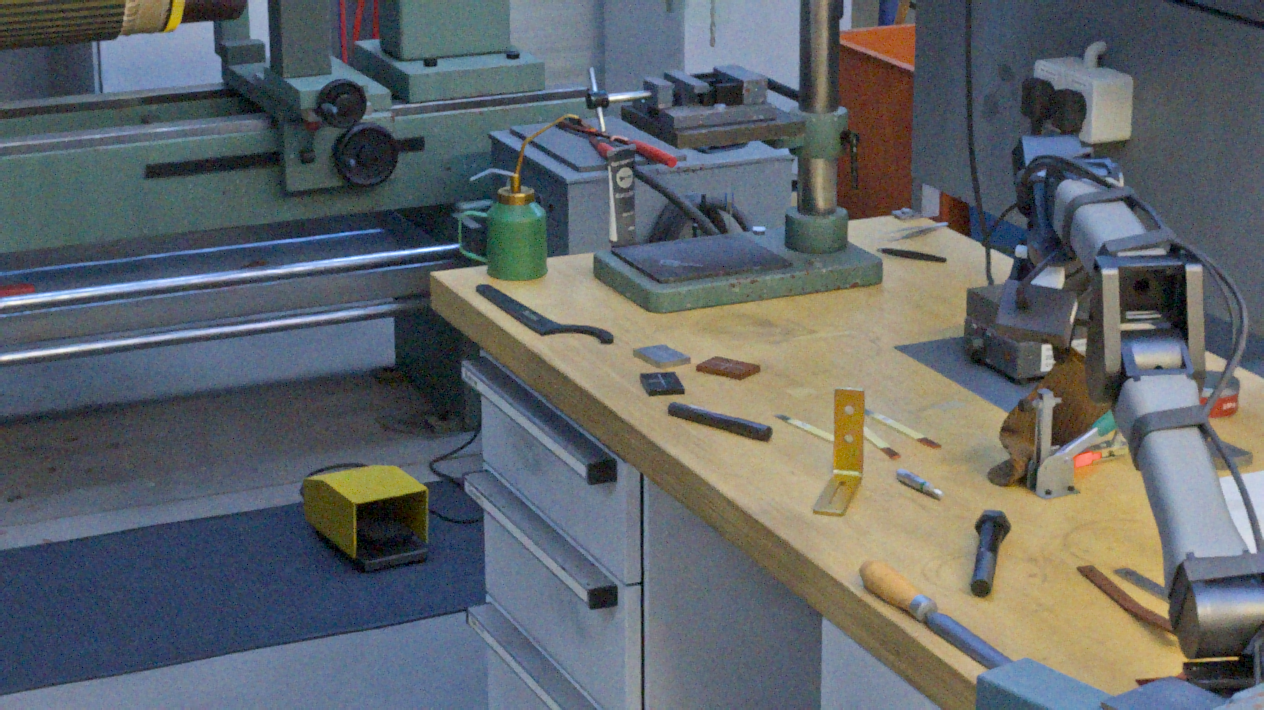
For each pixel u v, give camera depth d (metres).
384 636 4.509
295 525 4.972
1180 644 2.155
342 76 5.035
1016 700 2.008
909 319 3.277
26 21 4.957
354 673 4.371
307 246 5.641
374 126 5.157
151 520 5.013
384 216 5.741
